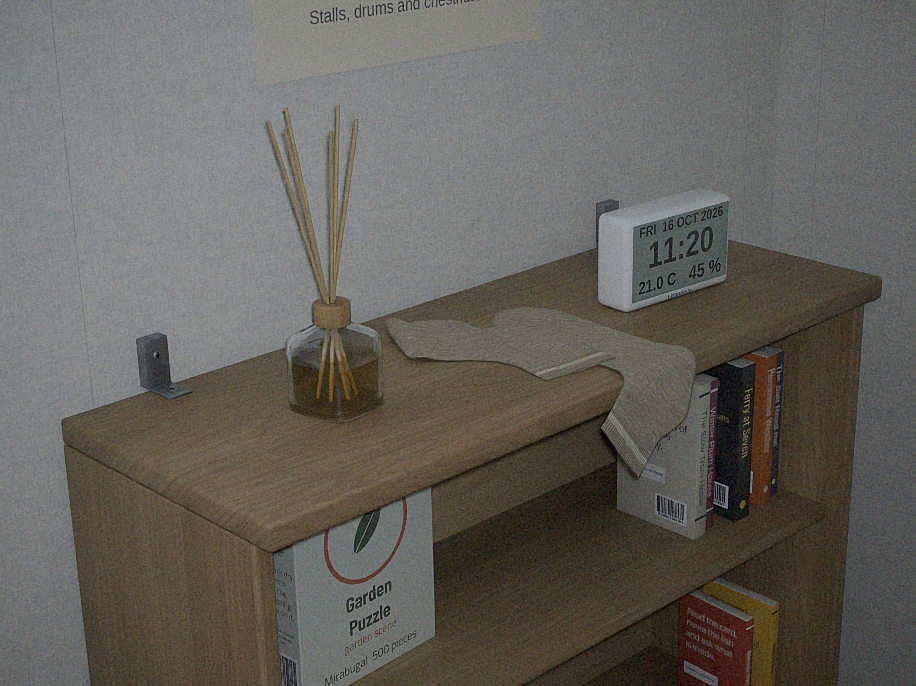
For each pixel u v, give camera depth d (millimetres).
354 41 1515
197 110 1413
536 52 1688
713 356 1517
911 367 1962
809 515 1786
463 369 1467
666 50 1833
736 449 1739
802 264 1737
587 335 1537
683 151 1898
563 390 1415
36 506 1397
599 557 1699
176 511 1273
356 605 1459
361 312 1606
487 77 1648
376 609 1481
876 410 2015
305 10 1467
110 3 1329
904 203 1911
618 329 1558
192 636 1306
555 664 1530
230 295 1487
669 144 1877
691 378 1489
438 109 1611
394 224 1608
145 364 1426
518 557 1702
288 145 1277
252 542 1203
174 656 1337
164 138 1397
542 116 1718
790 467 1829
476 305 1631
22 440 1372
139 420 1370
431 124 1610
